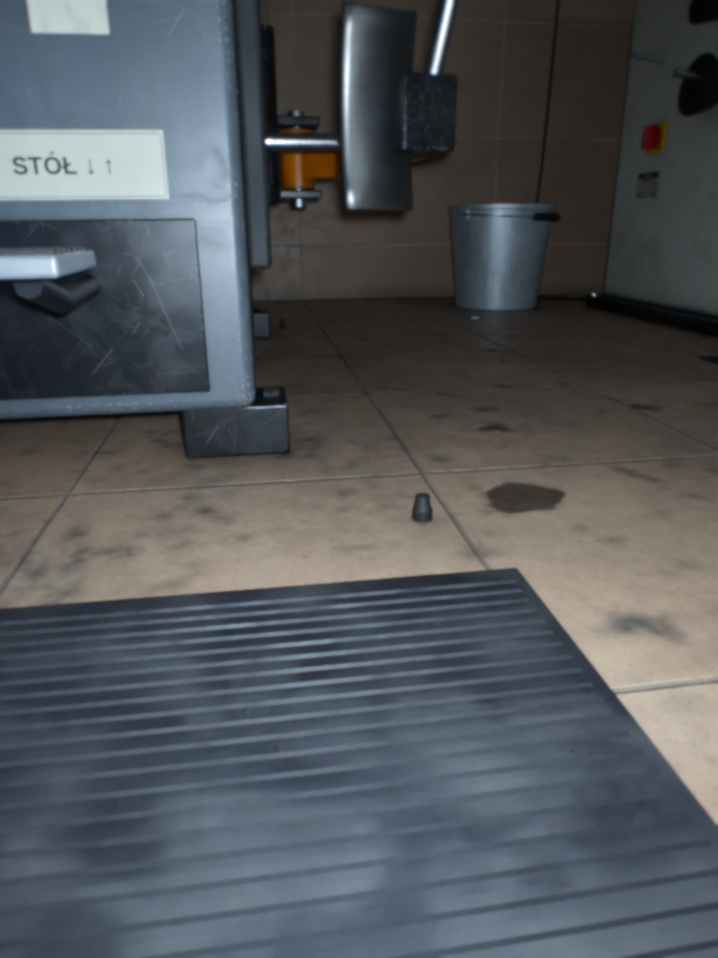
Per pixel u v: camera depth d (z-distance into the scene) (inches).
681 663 13.10
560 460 24.57
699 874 8.62
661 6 57.66
